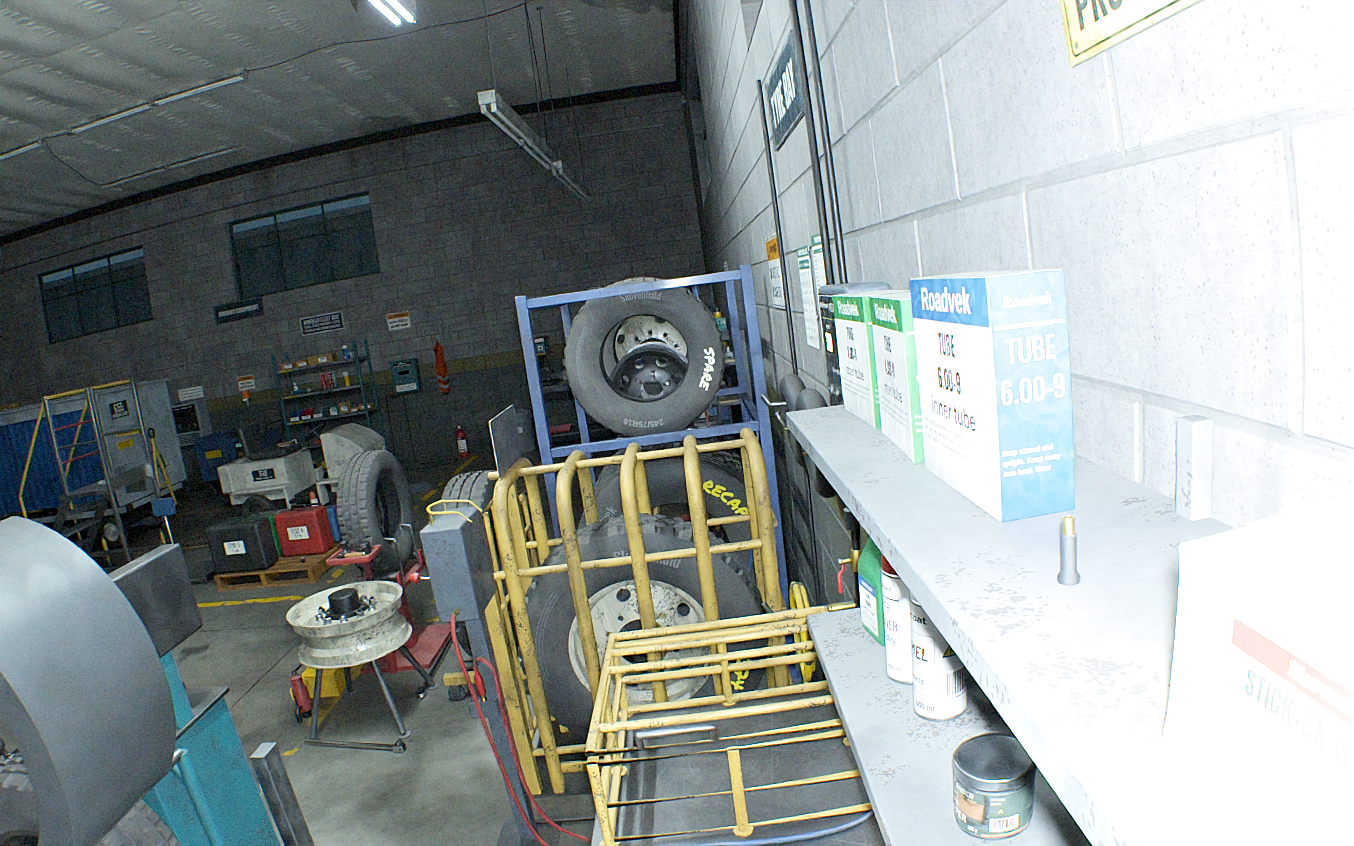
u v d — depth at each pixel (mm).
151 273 10698
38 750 1239
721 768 1678
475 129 10387
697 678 3206
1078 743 299
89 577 1565
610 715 1678
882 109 1231
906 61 1064
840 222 1594
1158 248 543
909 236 1206
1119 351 630
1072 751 295
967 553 533
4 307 10753
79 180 9067
